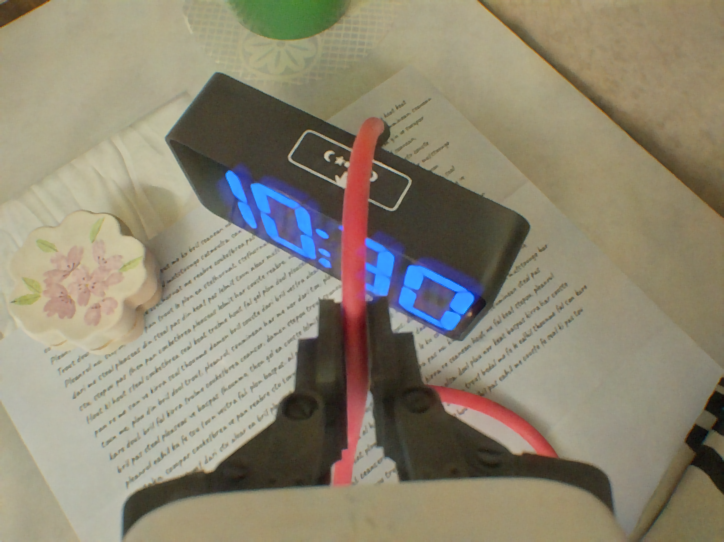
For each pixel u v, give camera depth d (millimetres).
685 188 318
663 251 305
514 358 286
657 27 304
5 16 981
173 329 294
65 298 270
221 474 132
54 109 342
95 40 359
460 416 277
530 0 365
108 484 268
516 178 321
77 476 270
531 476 129
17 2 991
